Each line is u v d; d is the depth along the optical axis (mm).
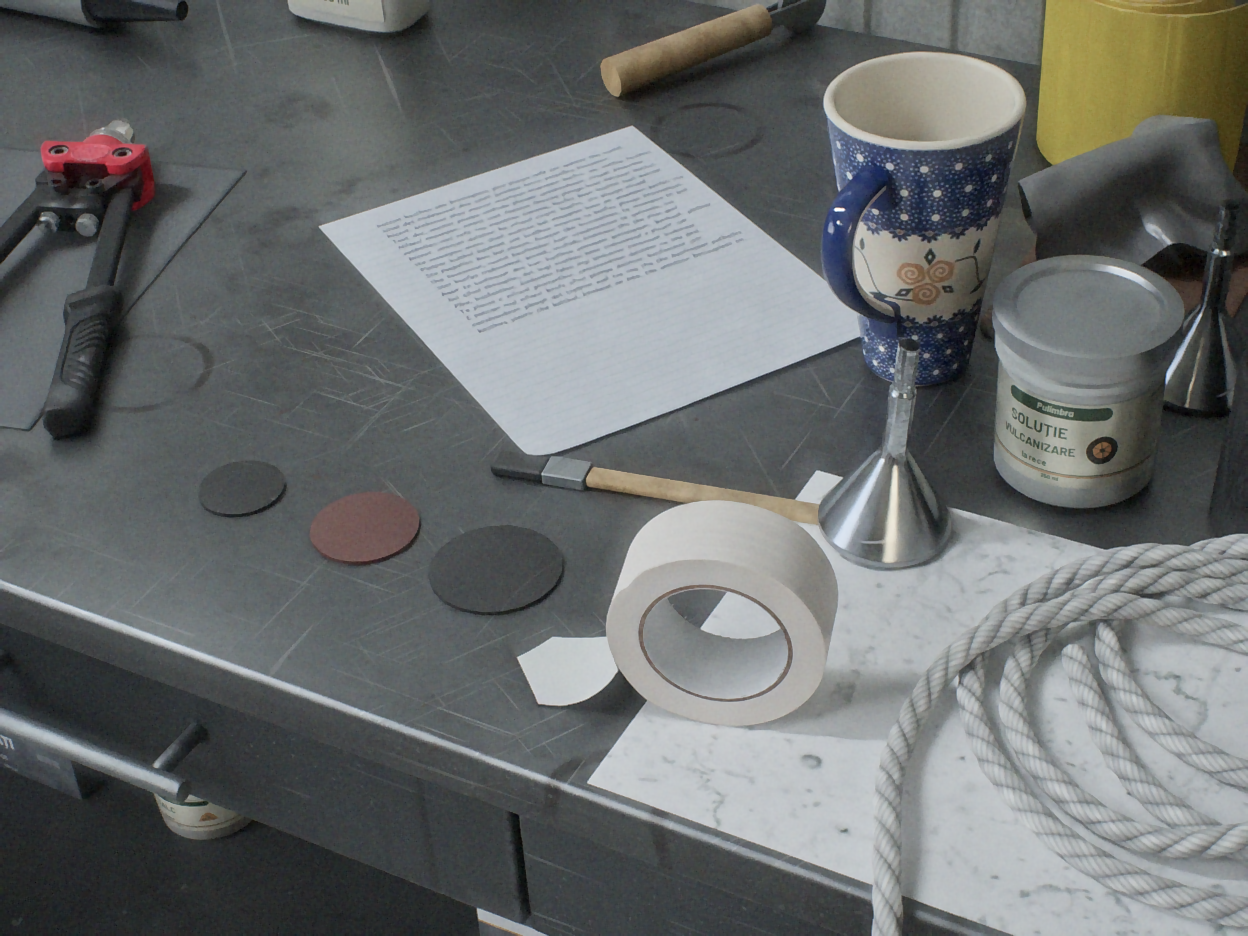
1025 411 1004
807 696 901
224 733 1061
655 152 1324
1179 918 826
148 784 1038
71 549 1044
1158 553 963
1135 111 1219
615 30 1463
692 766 904
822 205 1265
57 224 1258
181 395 1143
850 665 949
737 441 1085
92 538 1050
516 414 1113
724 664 929
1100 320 990
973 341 1115
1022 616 931
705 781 897
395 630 984
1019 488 1033
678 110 1367
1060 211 1157
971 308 1086
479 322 1183
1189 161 1157
